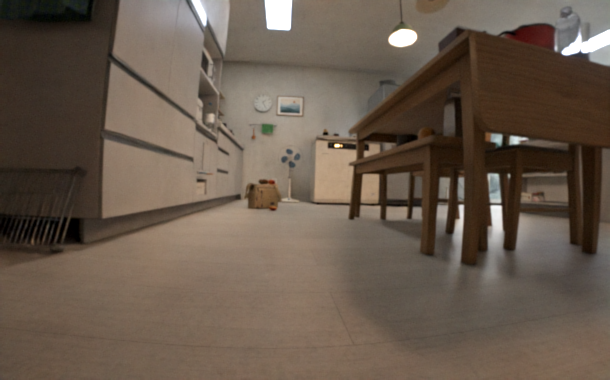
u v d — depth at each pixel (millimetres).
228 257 738
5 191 646
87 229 751
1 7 624
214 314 392
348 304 454
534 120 595
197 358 277
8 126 696
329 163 3192
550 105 601
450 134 875
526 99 591
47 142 714
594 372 227
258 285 536
